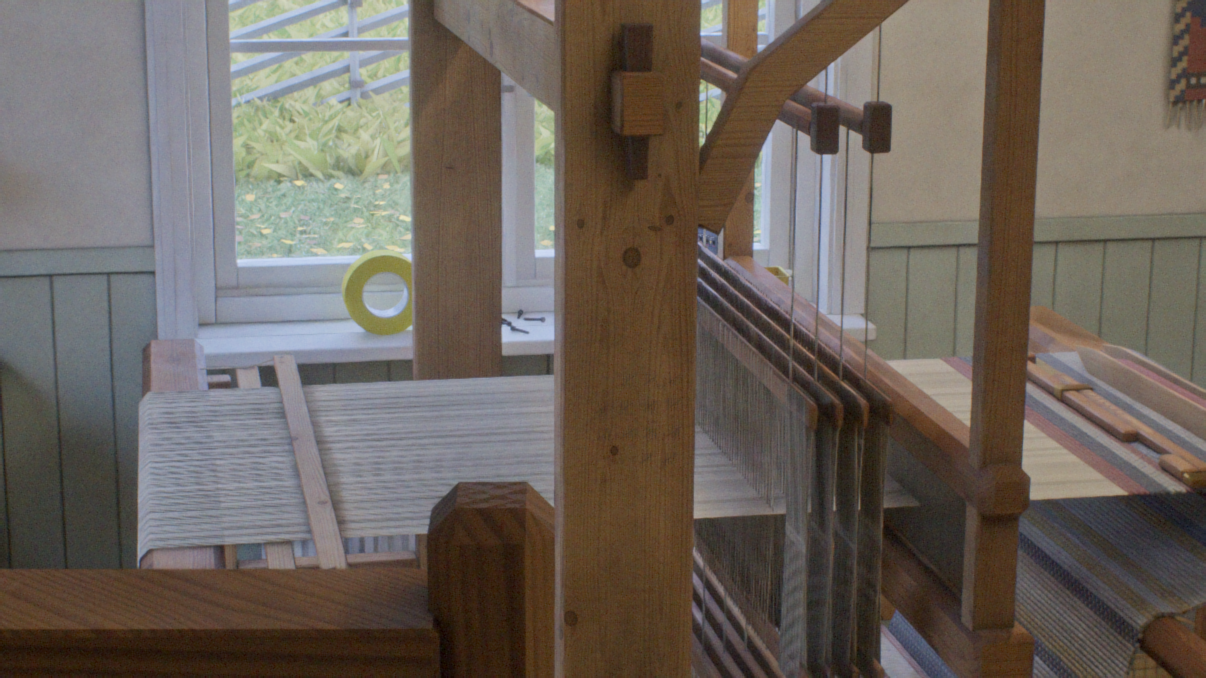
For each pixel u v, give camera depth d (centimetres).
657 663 238.1
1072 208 419.7
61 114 381.1
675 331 230.2
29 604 54.5
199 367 343.5
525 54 265.0
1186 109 418.6
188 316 391.9
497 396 325.1
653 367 230.6
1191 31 414.9
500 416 314.6
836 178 408.7
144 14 380.0
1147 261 424.9
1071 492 282.0
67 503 396.3
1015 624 255.6
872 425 262.5
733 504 276.5
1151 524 311.7
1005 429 248.9
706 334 302.4
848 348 300.9
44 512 395.9
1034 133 241.7
